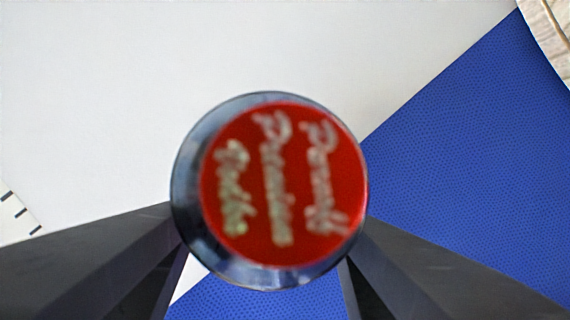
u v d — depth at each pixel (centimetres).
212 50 19.1
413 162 19.6
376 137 19.5
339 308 18.8
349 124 19.5
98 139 18.3
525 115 20.4
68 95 18.3
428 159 19.7
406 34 20.1
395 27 20.1
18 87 18.1
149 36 18.8
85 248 6.9
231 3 19.3
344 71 19.7
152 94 18.7
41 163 18.0
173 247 9.9
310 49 19.6
